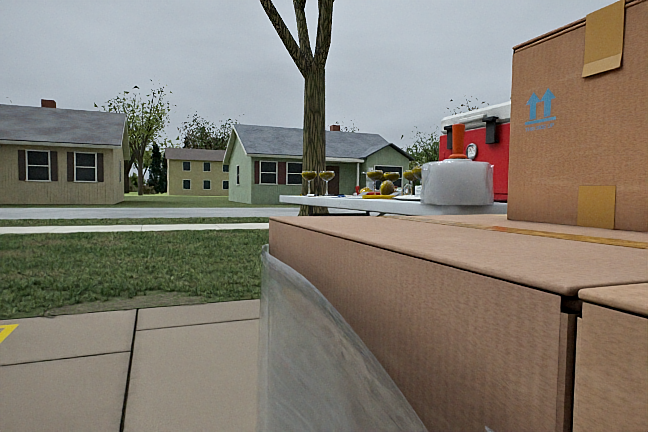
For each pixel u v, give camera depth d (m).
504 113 1.481
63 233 7.053
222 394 1.617
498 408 0.216
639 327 0.154
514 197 0.640
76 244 5.646
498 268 0.221
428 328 0.271
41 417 1.437
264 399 1.582
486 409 0.224
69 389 1.640
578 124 0.536
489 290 0.223
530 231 0.454
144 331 2.321
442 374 0.258
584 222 0.528
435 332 0.264
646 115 0.458
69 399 1.562
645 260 0.261
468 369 0.237
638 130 0.466
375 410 0.337
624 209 0.481
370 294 0.344
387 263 0.320
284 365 0.573
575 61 0.541
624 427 0.159
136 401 1.555
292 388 0.540
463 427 0.241
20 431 1.353
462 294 0.242
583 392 0.174
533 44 0.604
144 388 1.657
